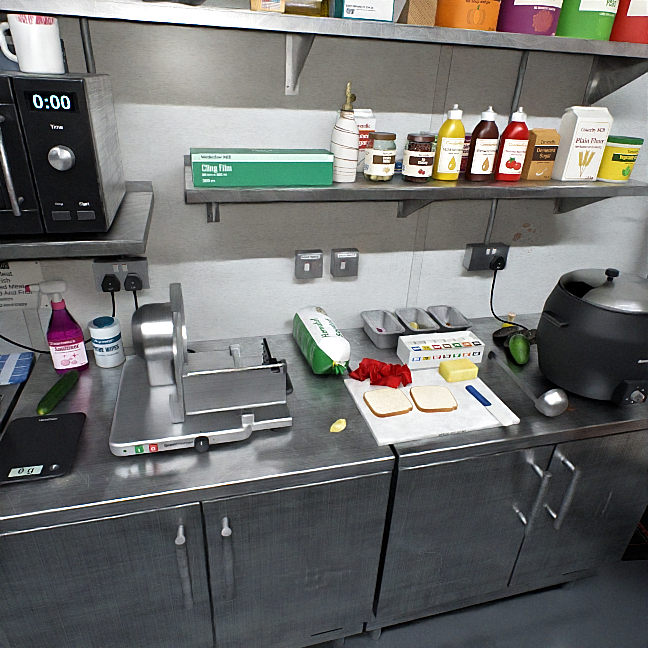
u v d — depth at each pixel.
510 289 1.849
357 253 1.572
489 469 1.262
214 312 1.579
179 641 1.258
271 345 1.591
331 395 1.360
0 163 0.874
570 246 1.829
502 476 1.290
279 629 1.346
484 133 1.291
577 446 1.314
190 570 1.148
